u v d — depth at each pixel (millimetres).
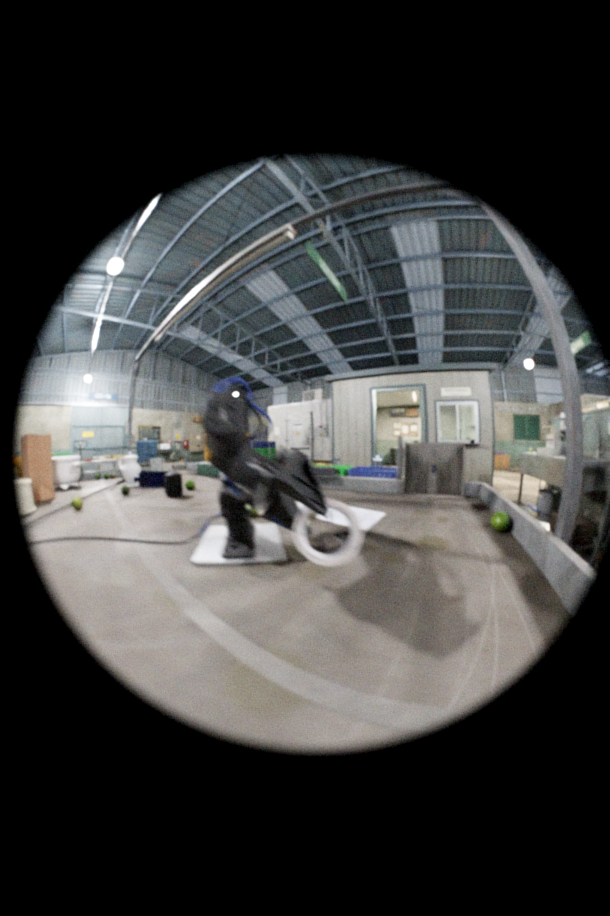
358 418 4407
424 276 3470
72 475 741
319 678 138
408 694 102
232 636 190
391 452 7930
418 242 2572
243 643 182
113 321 3546
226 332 6419
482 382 3089
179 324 5577
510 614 159
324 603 274
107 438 5279
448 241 2286
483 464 3196
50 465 495
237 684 119
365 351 7324
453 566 327
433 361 7122
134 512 587
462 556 354
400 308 4822
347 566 382
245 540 447
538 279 168
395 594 280
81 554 249
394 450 8088
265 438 8734
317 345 7258
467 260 2563
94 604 148
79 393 4136
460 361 6631
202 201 1320
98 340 3981
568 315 2207
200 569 339
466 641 149
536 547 255
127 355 5692
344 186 1472
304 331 6449
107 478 1117
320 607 264
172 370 7744
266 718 83
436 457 885
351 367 8681
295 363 8710
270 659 162
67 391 3679
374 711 89
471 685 85
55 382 3156
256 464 297
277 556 406
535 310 2870
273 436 7892
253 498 302
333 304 5013
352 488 1058
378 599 274
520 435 5652
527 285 2326
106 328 3653
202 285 695
